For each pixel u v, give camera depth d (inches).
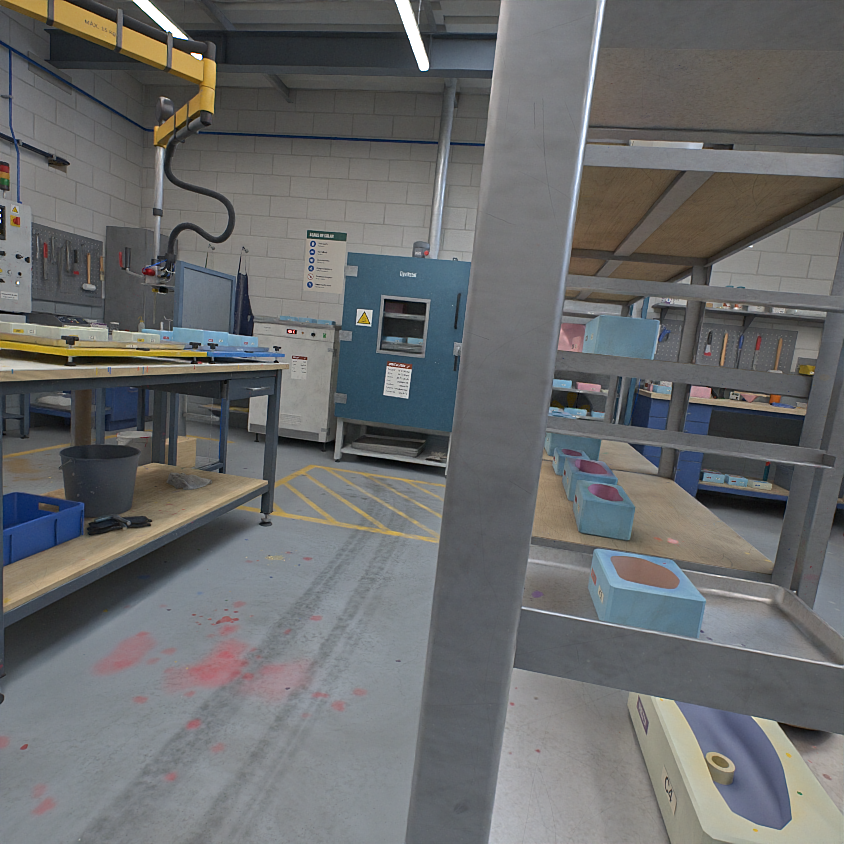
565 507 40.58
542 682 19.16
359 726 57.34
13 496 75.22
